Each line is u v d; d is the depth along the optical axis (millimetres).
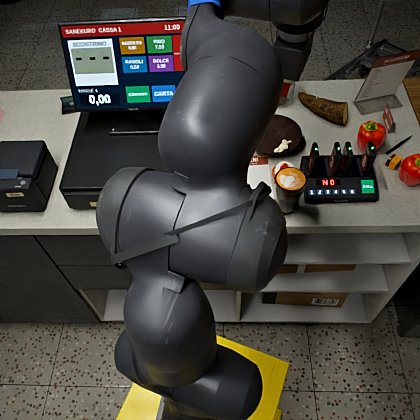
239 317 1828
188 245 406
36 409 1809
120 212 430
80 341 1975
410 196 1188
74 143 1266
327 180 1189
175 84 1171
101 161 1214
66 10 3790
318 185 1186
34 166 1184
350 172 1191
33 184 1171
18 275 1492
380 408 1722
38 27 3651
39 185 1209
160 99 1193
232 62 407
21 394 1850
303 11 564
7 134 1457
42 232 1229
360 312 1846
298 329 1938
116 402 1804
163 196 420
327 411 1728
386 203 1180
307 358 1859
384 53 3109
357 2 3541
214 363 627
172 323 420
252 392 613
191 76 411
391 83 1374
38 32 3603
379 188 1212
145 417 942
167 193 422
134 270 453
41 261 1393
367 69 2774
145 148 1233
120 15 3677
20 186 1146
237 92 392
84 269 1432
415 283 1713
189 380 529
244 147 396
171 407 829
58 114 1502
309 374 1819
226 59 410
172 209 412
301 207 1192
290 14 573
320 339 1905
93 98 1204
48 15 3759
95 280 1504
